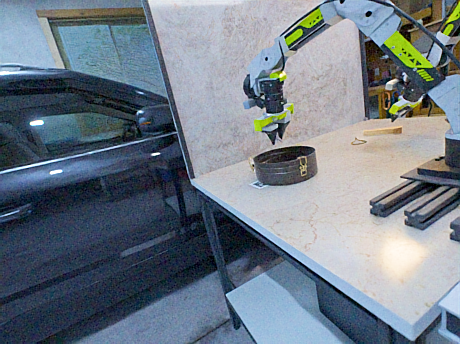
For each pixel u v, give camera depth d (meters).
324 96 1.314
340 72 1.344
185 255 1.384
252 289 1.128
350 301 0.350
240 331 1.182
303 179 0.711
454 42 0.748
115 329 1.360
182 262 1.394
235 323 1.184
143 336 1.275
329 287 0.383
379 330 0.312
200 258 1.460
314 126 1.310
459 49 3.072
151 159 1.196
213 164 1.072
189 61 0.966
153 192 1.213
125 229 1.184
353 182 0.634
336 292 0.371
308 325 0.897
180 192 1.279
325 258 0.379
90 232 1.110
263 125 0.681
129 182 1.156
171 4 0.909
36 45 3.053
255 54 1.094
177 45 0.938
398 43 0.466
